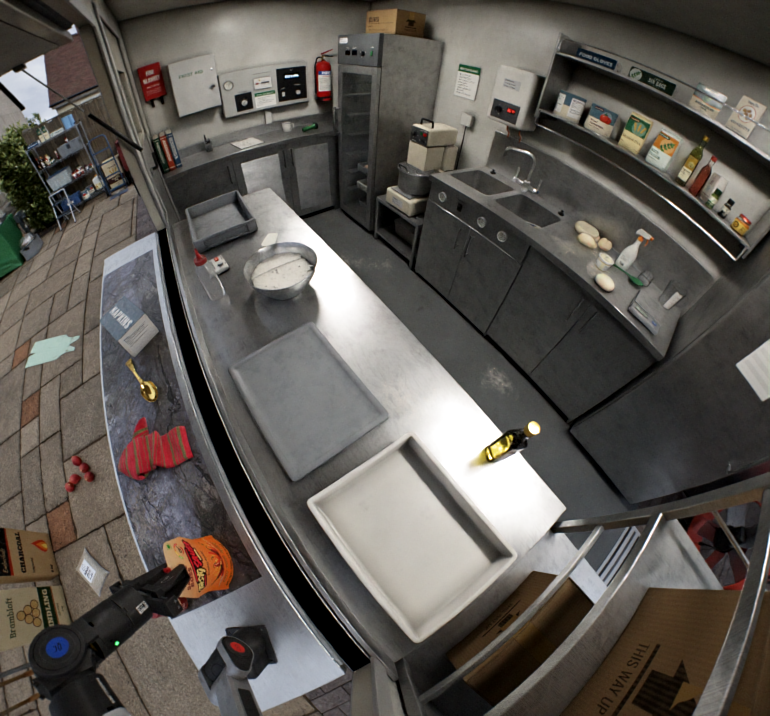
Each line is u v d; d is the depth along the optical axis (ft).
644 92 2.482
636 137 2.851
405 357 2.880
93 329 6.215
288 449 2.268
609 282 3.736
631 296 3.870
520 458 2.379
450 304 7.381
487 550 1.919
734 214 2.330
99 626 0.481
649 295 3.984
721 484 3.655
